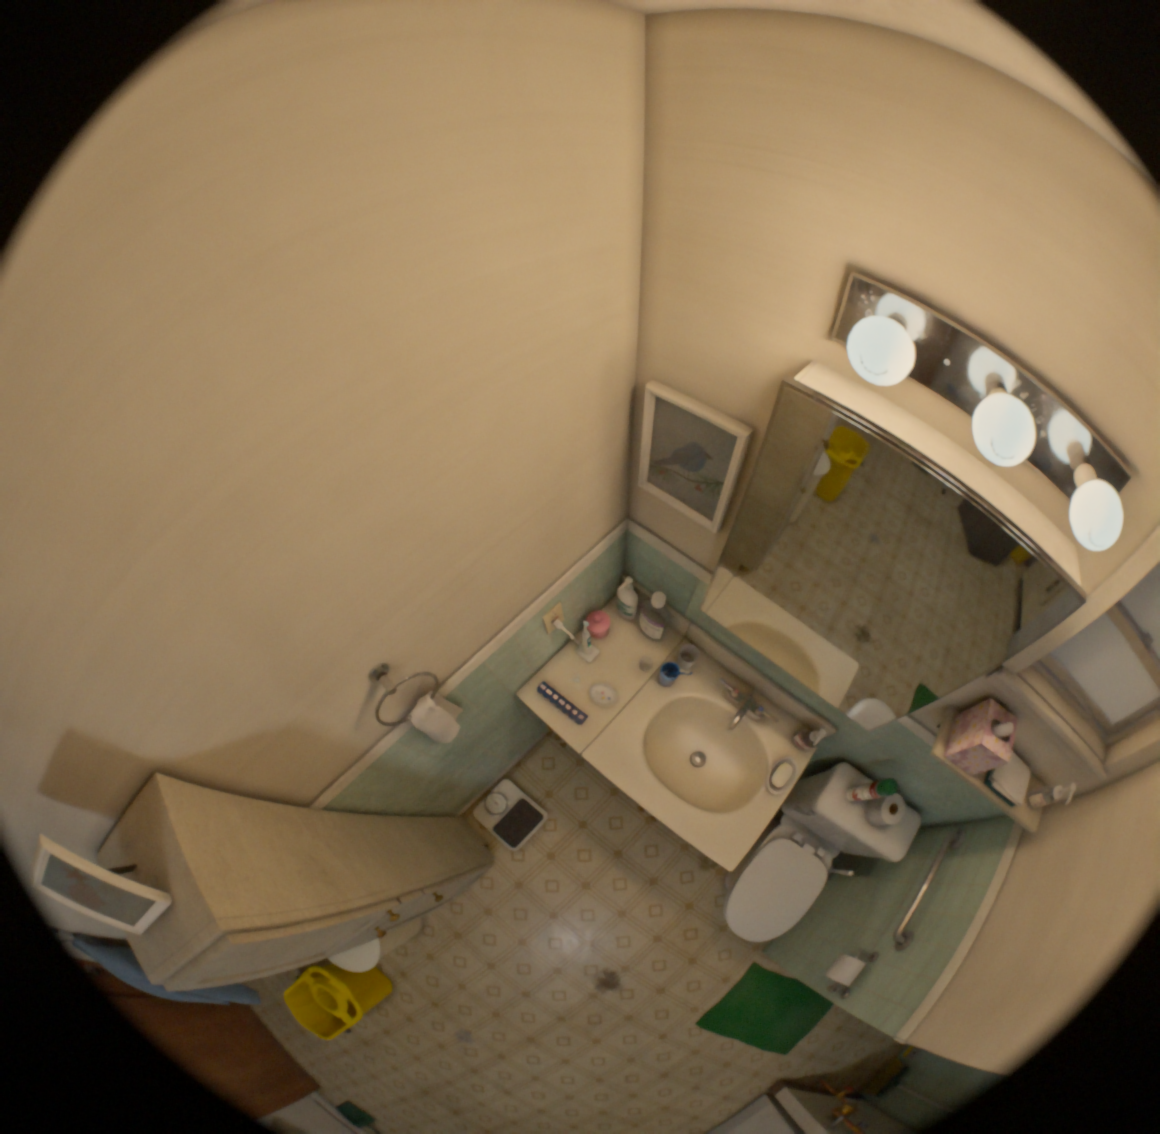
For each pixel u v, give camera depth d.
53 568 0.139
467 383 0.523
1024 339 0.264
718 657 1.316
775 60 0.211
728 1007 1.021
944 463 0.402
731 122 0.330
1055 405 0.258
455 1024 0.946
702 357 0.680
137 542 0.241
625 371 0.789
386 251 0.320
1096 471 0.238
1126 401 0.163
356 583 0.557
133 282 0.123
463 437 0.576
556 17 0.183
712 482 0.858
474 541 0.734
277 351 0.296
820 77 0.201
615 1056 0.864
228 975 0.203
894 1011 0.360
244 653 0.428
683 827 1.027
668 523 1.091
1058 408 0.256
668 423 0.836
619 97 0.339
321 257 0.271
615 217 0.510
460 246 0.380
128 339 0.149
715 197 0.444
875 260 0.361
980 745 0.516
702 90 0.306
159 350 0.185
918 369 0.397
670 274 0.599
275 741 0.543
